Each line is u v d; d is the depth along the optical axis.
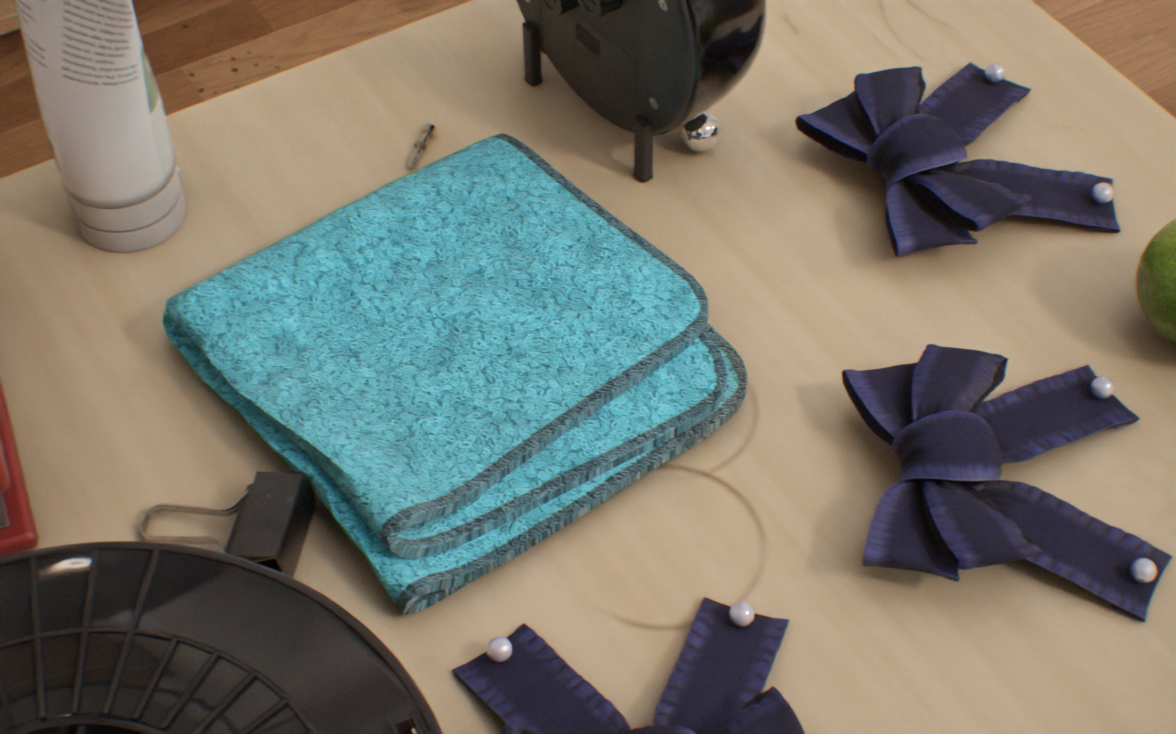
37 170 0.702
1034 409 0.610
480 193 0.665
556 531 0.585
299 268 0.637
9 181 0.698
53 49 0.615
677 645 0.563
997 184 0.660
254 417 0.608
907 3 0.759
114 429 0.620
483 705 0.551
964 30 0.747
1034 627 0.566
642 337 0.621
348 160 0.703
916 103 0.691
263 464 0.610
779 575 0.579
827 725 0.545
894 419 0.596
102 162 0.639
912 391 0.595
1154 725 0.543
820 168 0.697
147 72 0.622
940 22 0.751
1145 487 0.599
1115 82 0.726
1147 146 0.702
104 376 0.635
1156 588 0.574
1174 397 0.623
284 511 0.578
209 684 0.491
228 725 0.483
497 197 0.665
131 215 0.660
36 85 0.631
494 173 0.672
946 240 0.650
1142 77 1.829
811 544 0.586
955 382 0.597
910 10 0.756
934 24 0.750
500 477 0.587
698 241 0.673
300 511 0.584
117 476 0.608
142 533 0.588
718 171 0.696
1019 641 0.562
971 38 0.744
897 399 0.603
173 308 0.625
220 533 0.592
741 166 0.698
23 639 0.500
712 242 0.673
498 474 0.586
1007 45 0.741
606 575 0.580
